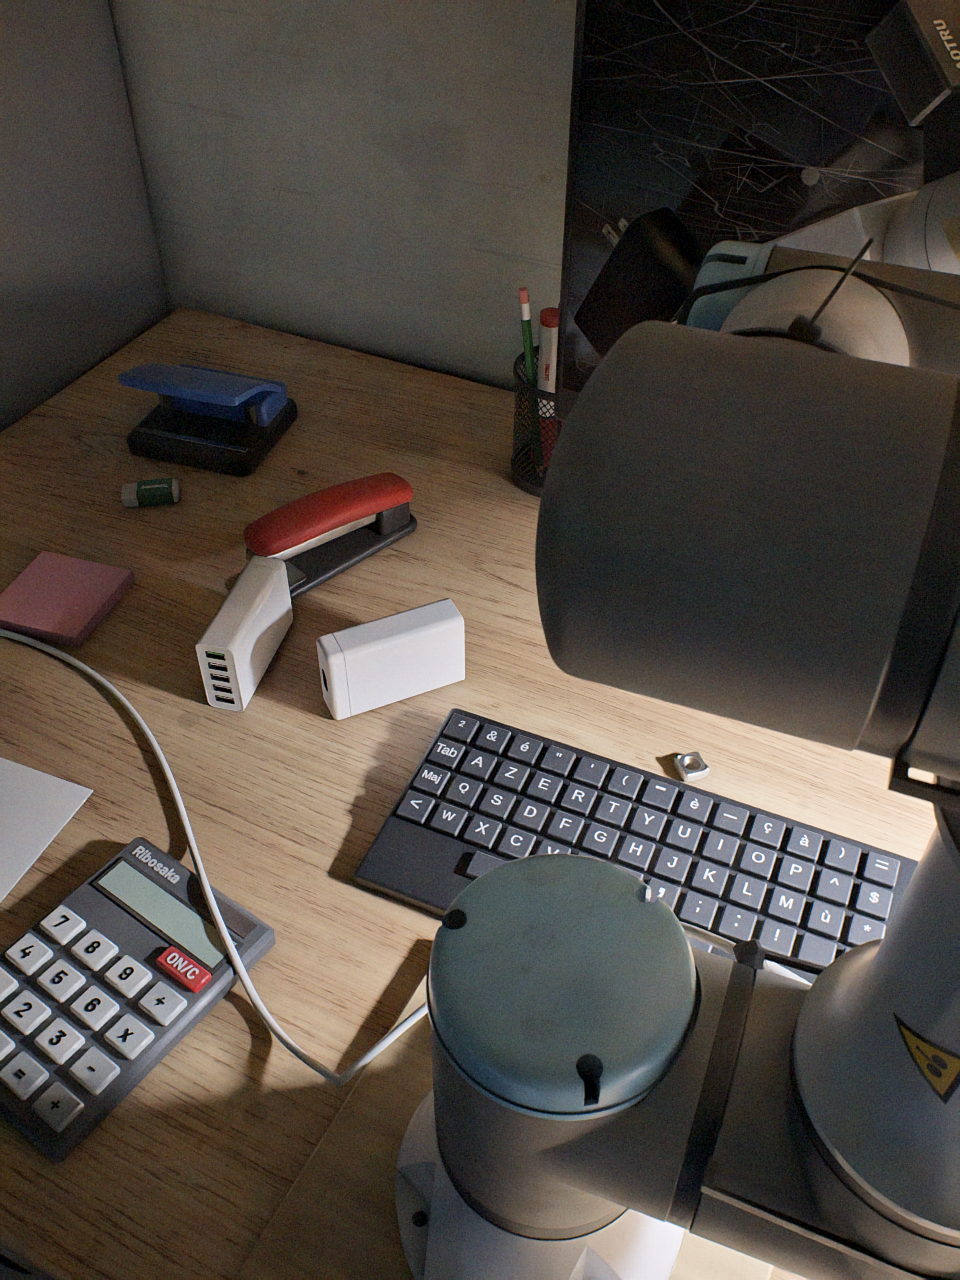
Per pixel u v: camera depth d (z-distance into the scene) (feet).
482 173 3.086
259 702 2.473
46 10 3.062
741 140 2.077
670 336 0.704
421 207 3.236
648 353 0.688
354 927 2.066
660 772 2.334
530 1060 1.141
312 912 2.088
